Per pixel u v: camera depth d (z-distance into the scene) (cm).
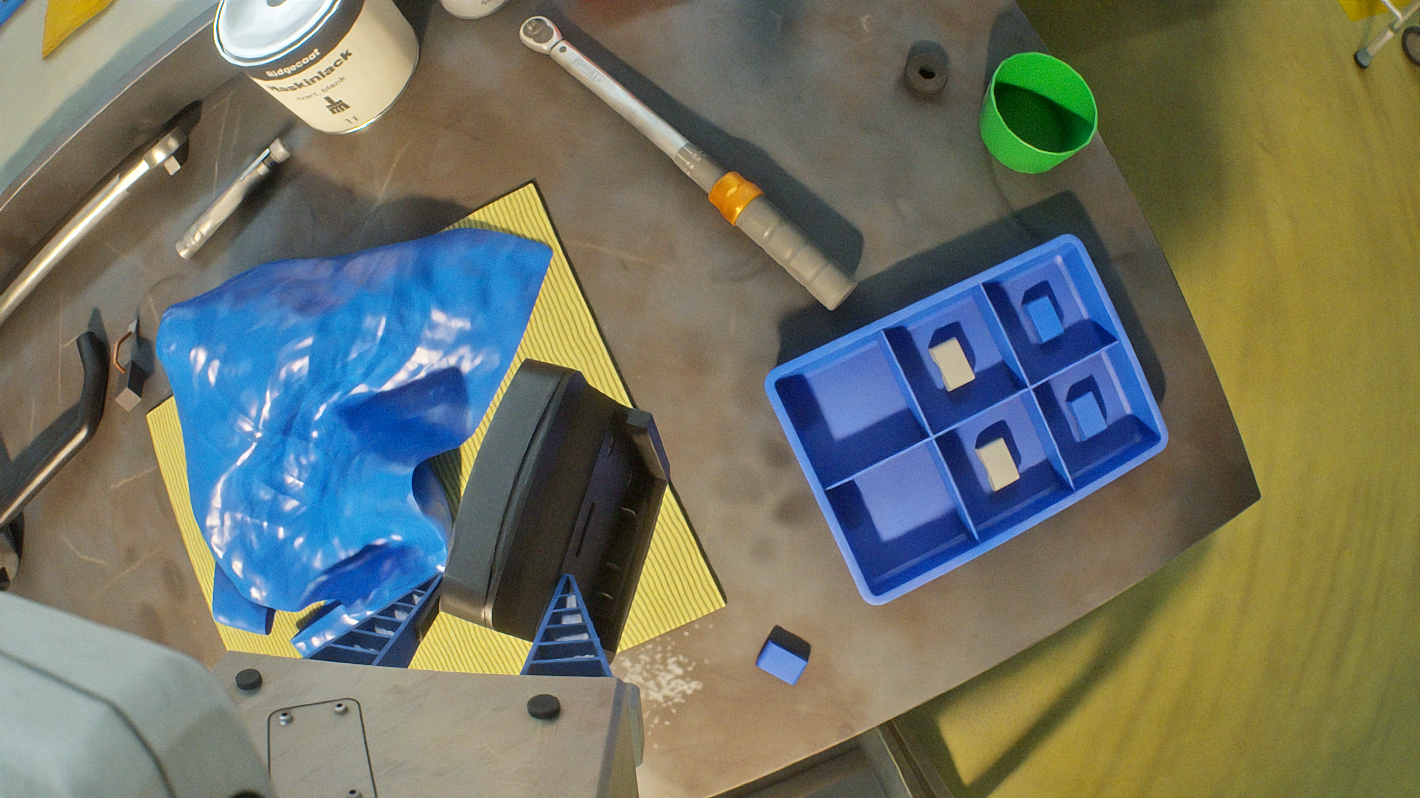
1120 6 145.0
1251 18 144.2
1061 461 48.2
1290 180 141.5
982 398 50.9
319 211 53.4
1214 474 50.3
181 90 51.5
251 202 53.7
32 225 51.8
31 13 59.2
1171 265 141.2
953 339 50.1
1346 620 134.9
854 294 51.8
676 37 53.4
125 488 52.6
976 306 51.3
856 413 51.1
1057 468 49.3
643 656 50.7
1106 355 50.7
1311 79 142.9
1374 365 138.3
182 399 45.7
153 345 53.2
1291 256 140.5
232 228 53.6
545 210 52.8
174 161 52.7
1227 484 50.3
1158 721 135.5
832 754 122.9
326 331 46.1
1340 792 131.8
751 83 53.0
